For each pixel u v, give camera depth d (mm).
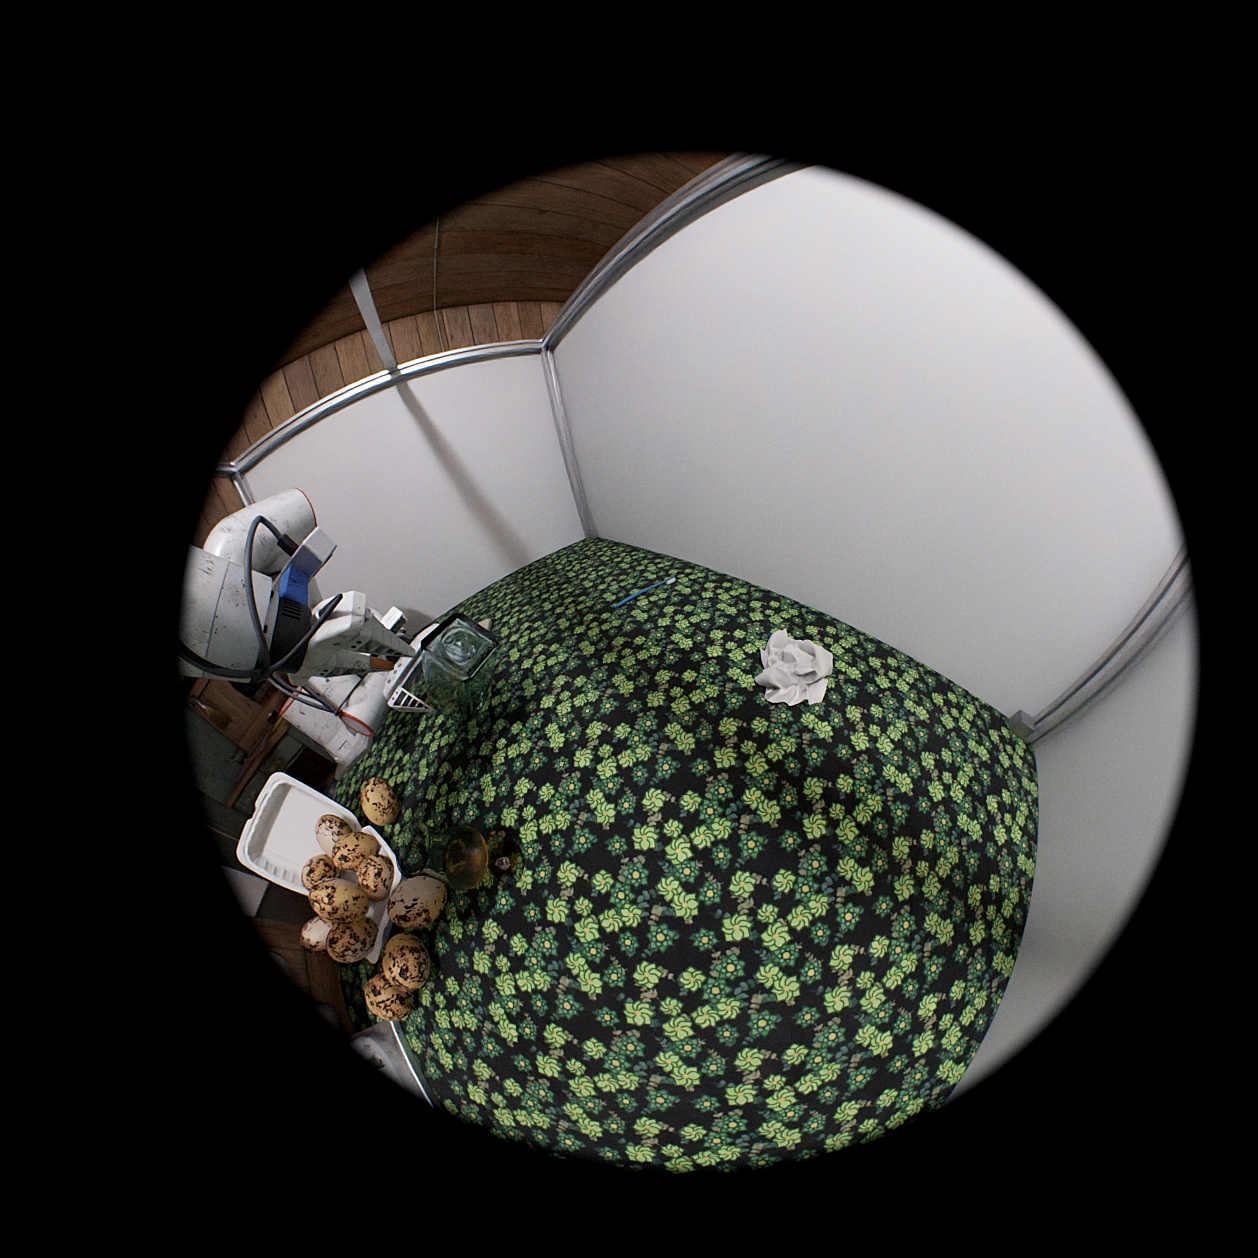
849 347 157
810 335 173
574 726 360
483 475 627
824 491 354
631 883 207
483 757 320
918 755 264
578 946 152
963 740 258
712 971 136
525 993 100
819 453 314
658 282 181
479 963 111
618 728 354
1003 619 219
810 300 125
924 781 236
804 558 471
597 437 653
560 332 374
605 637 510
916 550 294
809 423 288
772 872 205
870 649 422
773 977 124
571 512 986
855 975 105
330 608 62
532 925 162
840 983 103
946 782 225
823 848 214
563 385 562
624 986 124
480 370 368
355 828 158
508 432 594
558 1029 76
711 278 149
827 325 147
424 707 244
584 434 684
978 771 217
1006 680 243
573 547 1026
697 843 237
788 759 298
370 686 239
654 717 363
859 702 343
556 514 940
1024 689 216
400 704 233
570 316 308
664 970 139
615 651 475
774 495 429
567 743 339
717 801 271
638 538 865
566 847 234
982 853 142
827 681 368
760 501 460
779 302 149
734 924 171
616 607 580
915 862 172
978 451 138
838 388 217
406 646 161
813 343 182
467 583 792
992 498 157
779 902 181
